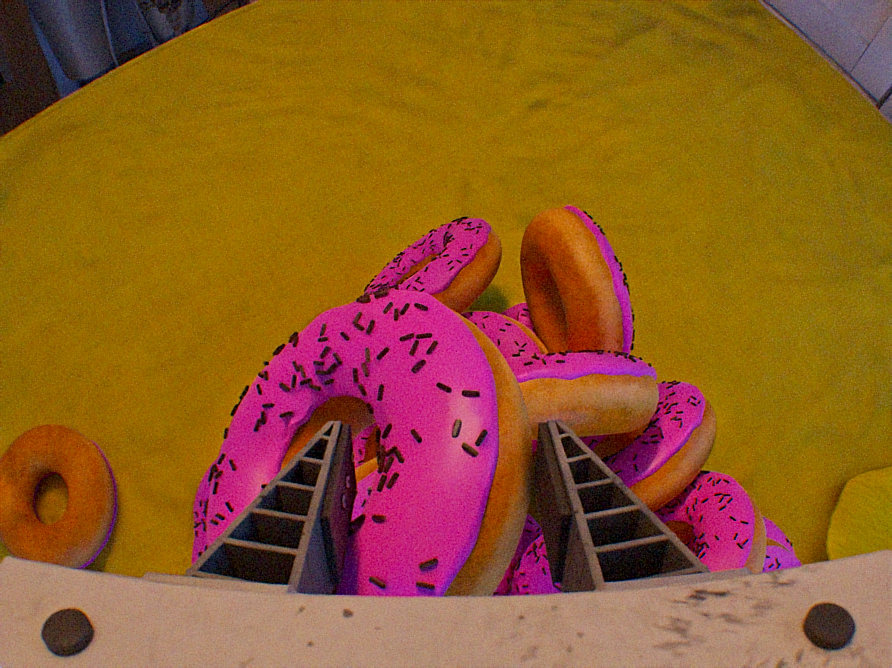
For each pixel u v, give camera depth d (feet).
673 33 1.954
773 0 2.325
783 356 1.474
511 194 1.625
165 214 1.566
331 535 0.368
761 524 0.865
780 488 1.338
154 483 1.287
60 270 1.490
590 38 1.905
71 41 3.465
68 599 0.194
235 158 1.645
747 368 1.457
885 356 1.489
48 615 0.185
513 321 1.220
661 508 1.011
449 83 1.782
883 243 1.646
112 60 3.859
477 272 1.201
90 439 1.316
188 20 4.017
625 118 1.760
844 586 0.200
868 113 1.888
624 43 1.907
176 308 1.458
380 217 1.580
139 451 1.314
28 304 1.446
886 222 1.681
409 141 1.684
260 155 1.651
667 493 0.939
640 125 1.753
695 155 1.720
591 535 0.358
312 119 1.708
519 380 0.811
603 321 1.025
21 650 0.169
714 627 0.191
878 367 1.475
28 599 0.190
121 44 4.328
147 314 1.449
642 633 0.192
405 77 1.787
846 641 0.172
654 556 0.334
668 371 1.445
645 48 1.904
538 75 1.814
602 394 0.805
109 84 1.774
